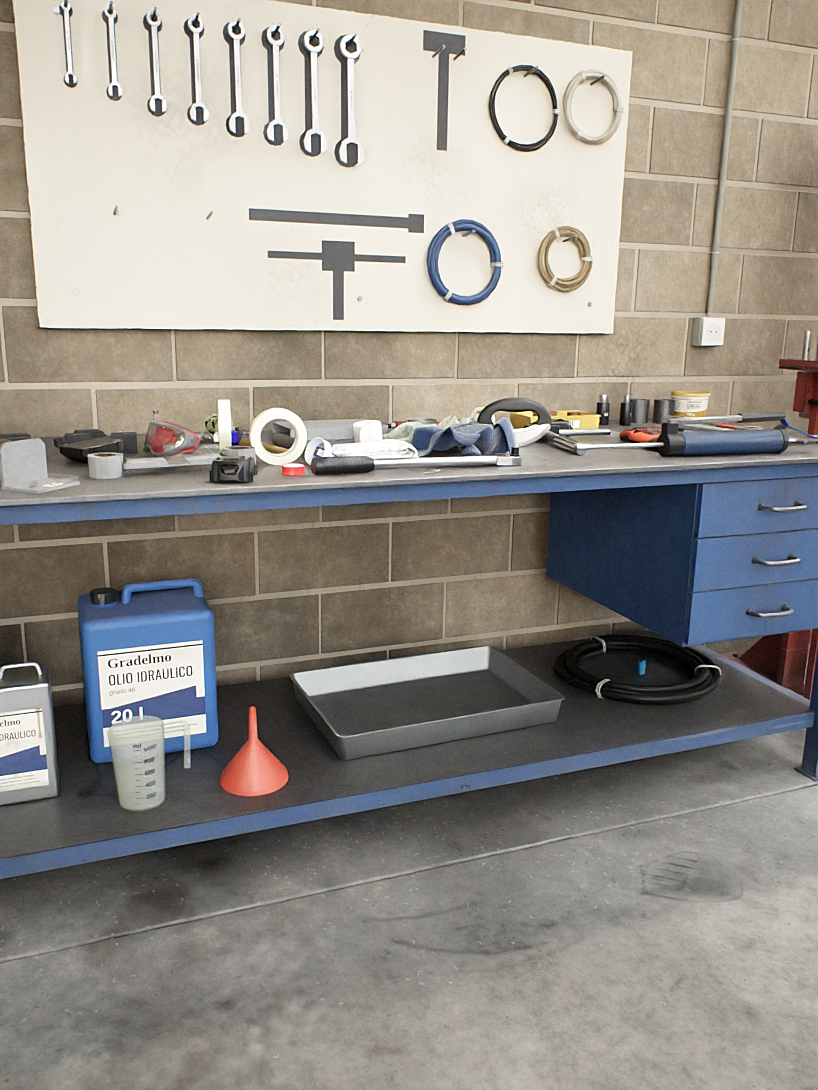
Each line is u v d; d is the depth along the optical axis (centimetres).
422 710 238.2
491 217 254.6
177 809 189.3
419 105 240.0
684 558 215.7
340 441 225.4
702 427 245.2
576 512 259.4
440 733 219.0
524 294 263.7
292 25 224.2
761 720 236.3
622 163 265.3
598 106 258.4
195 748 214.6
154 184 221.3
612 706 243.2
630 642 280.0
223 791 196.7
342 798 195.6
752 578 219.8
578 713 238.5
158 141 219.4
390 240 245.7
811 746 244.5
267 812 189.8
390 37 233.3
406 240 247.3
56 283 218.6
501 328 263.6
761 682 261.1
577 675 255.4
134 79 214.4
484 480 182.3
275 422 236.2
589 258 267.1
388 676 254.5
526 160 254.4
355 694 247.5
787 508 212.8
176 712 209.7
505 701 244.7
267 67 224.4
